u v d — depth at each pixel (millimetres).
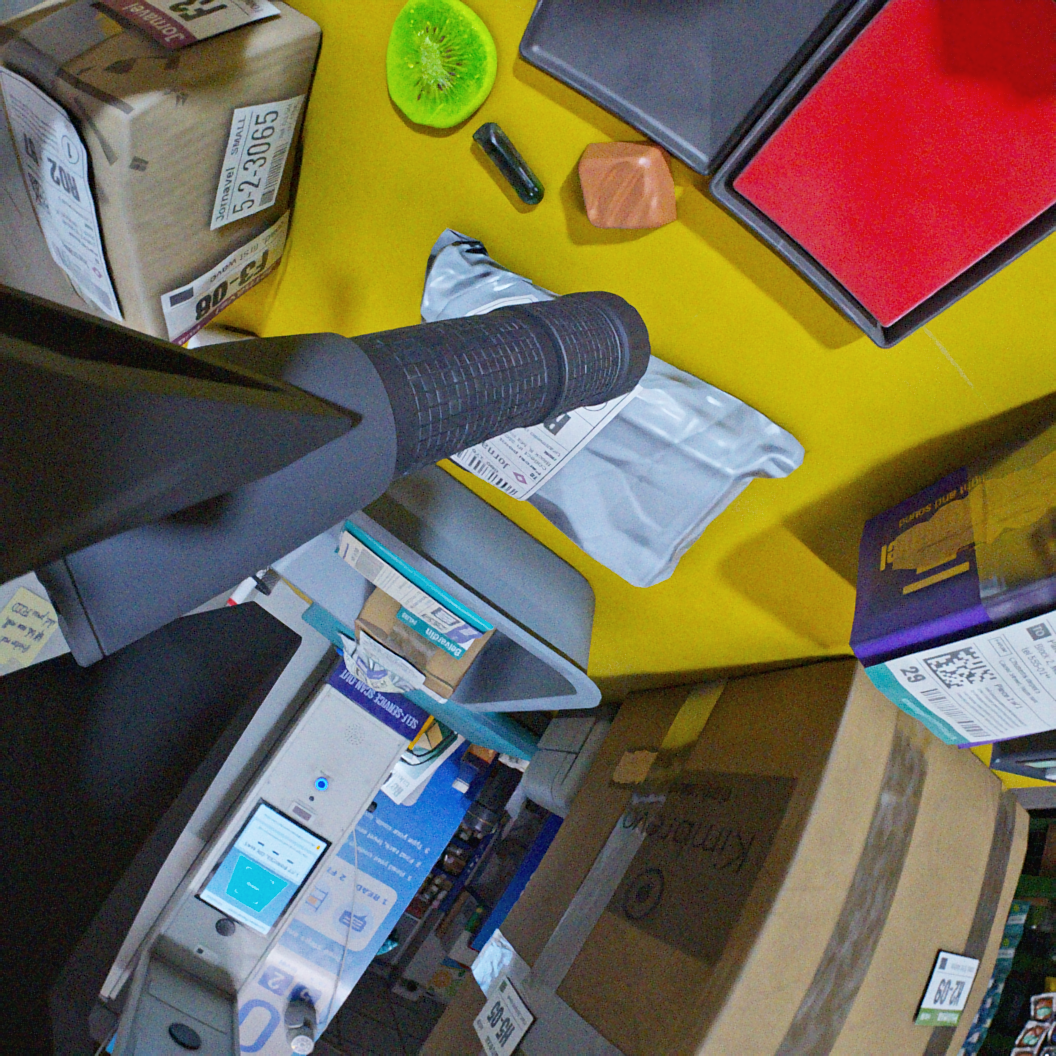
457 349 91
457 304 208
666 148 138
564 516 269
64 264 196
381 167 202
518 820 5259
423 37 141
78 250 172
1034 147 78
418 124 177
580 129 153
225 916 815
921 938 226
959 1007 216
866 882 229
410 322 274
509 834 4906
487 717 747
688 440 199
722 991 196
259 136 169
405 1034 3413
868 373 167
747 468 200
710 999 196
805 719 288
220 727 57
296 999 899
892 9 74
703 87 122
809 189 122
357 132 191
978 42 68
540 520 364
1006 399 141
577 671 327
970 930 242
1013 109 75
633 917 278
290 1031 787
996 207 95
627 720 490
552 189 177
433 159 188
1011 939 1110
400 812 1147
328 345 73
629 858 327
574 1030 237
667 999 213
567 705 392
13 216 233
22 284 277
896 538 182
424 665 482
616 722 508
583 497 247
